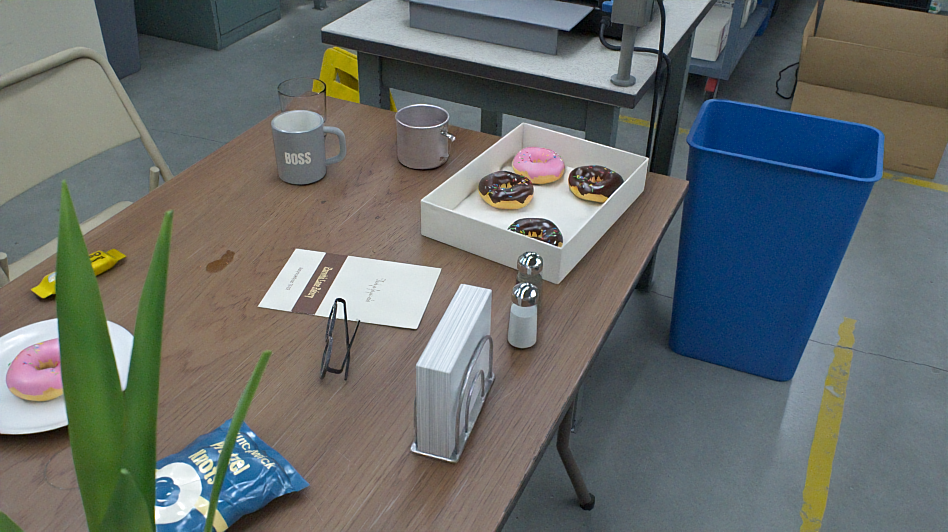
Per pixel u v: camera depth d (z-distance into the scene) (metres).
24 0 2.799
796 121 2.014
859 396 2.113
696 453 1.949
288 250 1.259
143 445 0.497
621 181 1.381
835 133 1.993
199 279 1.197
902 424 2.039
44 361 1.015
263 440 0.958
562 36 1.652
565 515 1.801
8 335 1.062
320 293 1.176
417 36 1.634
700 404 2.077
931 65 2.788
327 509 0.884
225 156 1.485
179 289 1.177
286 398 1.012
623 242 1.297
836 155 2.016
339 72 2.306
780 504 1.838
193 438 0.958
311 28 4.048
